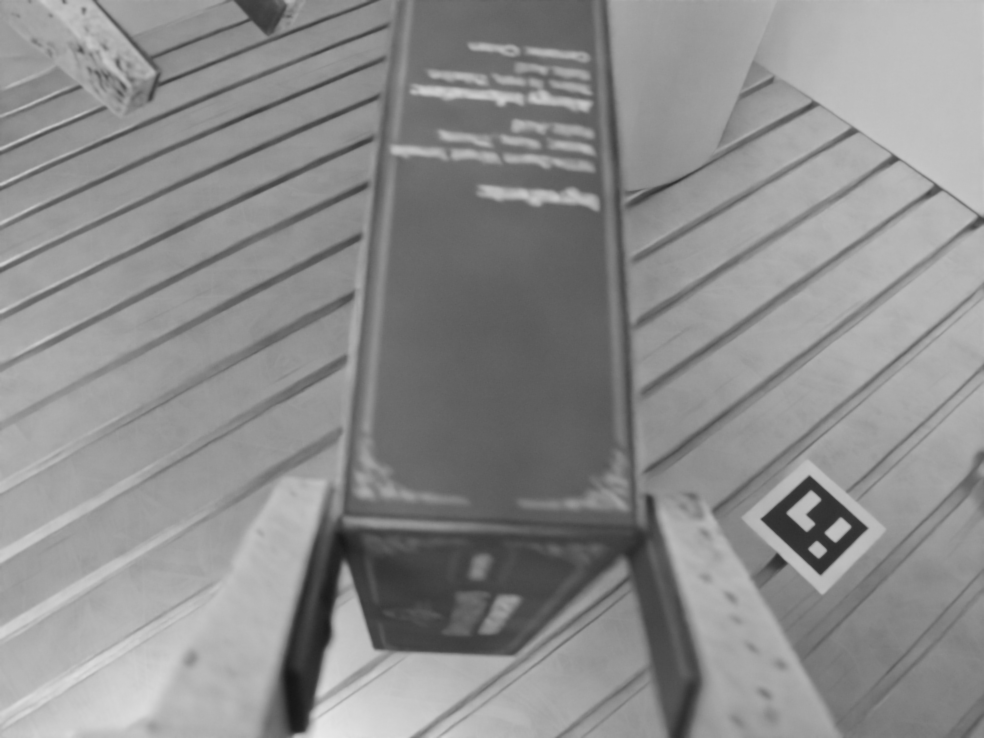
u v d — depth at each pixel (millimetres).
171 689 75
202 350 650
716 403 639
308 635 86
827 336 692
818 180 791
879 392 650
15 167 766
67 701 493
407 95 129
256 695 76
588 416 108
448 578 125
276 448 603
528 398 108
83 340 652
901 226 760
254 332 662
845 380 655
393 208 119
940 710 508
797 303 700
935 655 529
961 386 658
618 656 525
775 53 874
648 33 614
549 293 115
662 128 705
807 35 829
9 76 834
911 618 543
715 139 774
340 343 658
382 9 932
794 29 838
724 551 99
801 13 820
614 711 506
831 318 692
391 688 509
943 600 551
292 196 751
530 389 109
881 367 664
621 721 502
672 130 711
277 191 754
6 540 552
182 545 557
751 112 847
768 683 80
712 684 80
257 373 639
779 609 546
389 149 124
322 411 622
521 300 114
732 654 83
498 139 126
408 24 136
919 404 645
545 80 133
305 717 85
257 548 96
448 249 117
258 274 697
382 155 123
